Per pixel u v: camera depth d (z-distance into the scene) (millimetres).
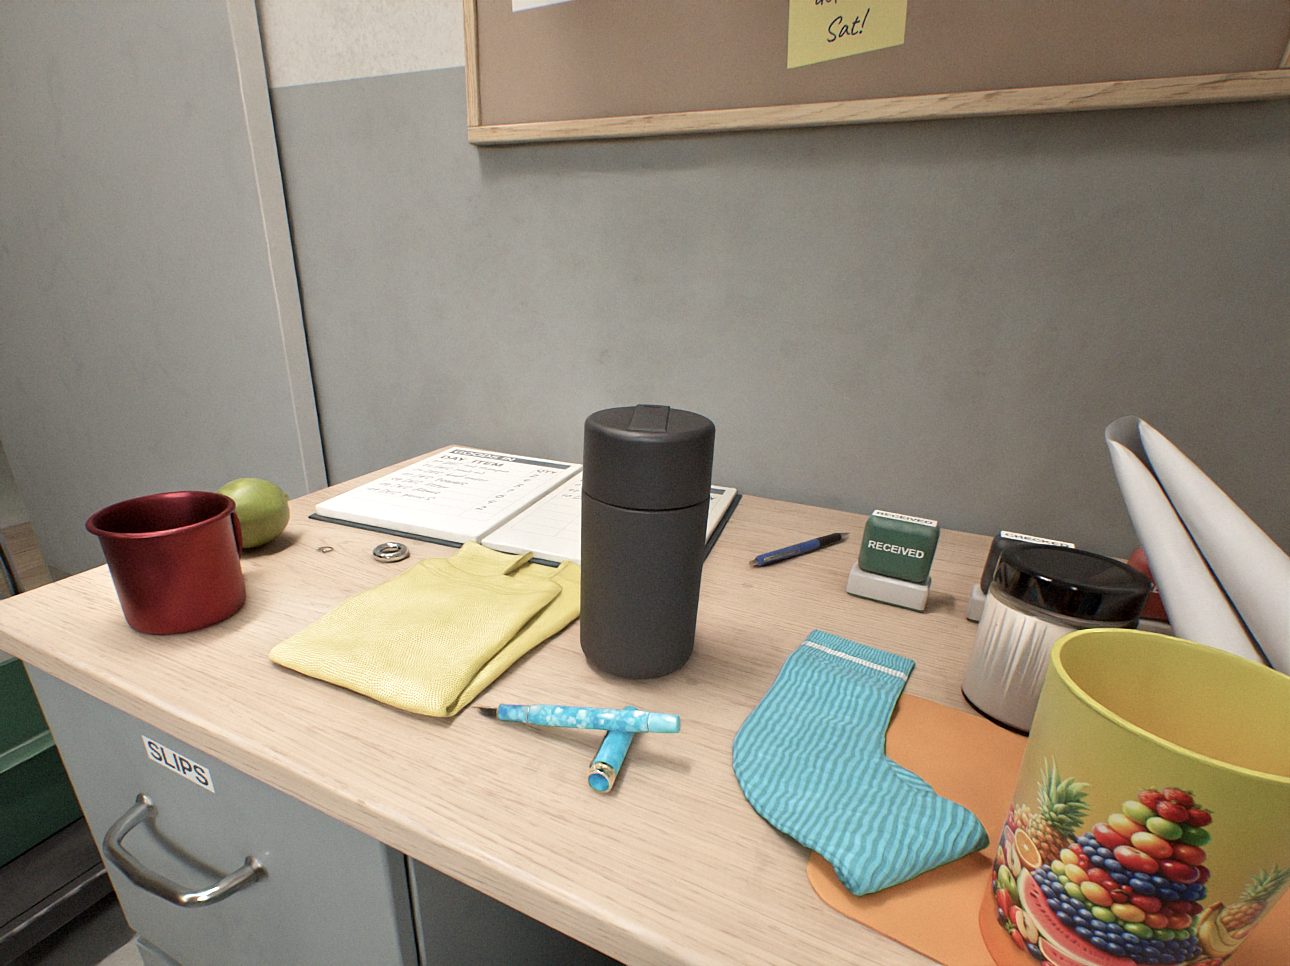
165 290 1055
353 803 326
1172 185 534
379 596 490
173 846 493
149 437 1224
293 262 962
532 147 759
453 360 917
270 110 885
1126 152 539
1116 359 589
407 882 383
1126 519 628
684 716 390
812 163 640
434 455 839
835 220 649
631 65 670
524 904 291
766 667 440
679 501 366
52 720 513
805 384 716
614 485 365
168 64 887
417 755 353
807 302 686
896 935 262
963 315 629
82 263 1128
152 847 514
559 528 629
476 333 884
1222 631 307
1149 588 343
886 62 578
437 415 965
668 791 334
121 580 436
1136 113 528
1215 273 540
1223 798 177
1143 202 545
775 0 598
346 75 834
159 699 391
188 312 1049
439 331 910
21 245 1190
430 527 617
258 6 856
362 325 968
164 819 481
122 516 467
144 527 482
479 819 314
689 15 632
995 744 371
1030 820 228
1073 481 637
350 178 886
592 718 352
